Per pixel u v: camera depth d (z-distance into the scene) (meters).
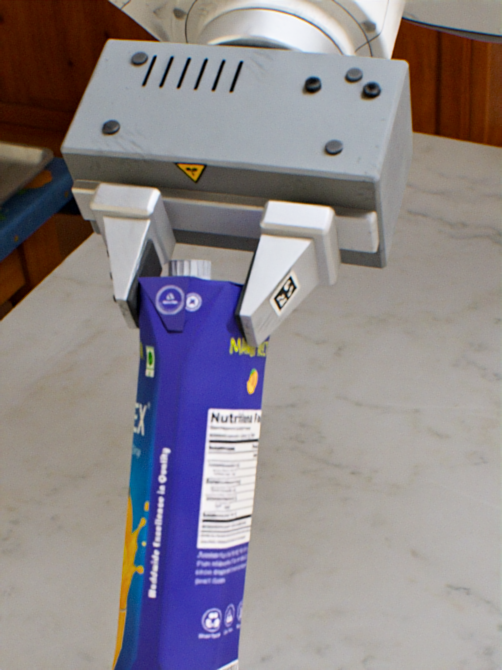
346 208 0.408
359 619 0.885
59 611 0.921
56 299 1.230
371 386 1.078
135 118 0.422
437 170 1.348
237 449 0.416
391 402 1.059
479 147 1.380
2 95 2.997
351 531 0.951
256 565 0.935
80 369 1.139
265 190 0.412
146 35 2.658
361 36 0.441
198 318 0.402
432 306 1.157
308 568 0.927
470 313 1.143
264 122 0.410
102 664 0.879
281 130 0.407
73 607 0.923
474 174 1.335
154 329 0.408
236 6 0.434
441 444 1.013
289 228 0.401
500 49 2.377
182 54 0.432
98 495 1.010
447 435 1.021
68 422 1.084
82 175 0.434
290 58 0.421
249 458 0.428
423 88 2.410
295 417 1.057
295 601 0.904
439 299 1.164
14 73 2.923
